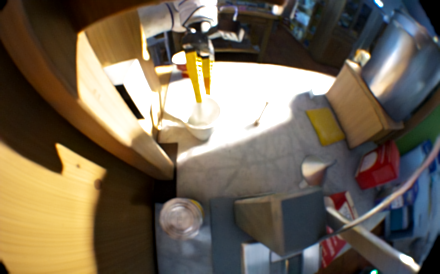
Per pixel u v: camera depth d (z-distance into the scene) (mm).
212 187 331
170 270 227
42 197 51
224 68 536
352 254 662
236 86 487
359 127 319
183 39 250
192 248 260
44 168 61
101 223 125
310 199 98
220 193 324
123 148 145
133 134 156
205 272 230
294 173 344
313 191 102
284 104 455
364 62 296
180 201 225
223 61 1930
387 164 185
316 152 372
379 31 1047
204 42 293
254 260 122
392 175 168
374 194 279
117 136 123
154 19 293
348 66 323
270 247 94
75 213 87
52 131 74
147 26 298
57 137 81
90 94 80
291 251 78
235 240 264
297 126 414
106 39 138
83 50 62
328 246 183
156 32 340
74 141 106
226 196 321
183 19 255
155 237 283
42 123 61
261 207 127
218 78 506
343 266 618
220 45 1693
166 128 405
